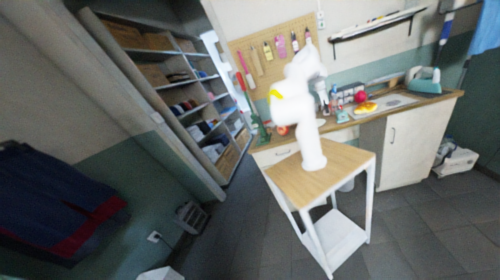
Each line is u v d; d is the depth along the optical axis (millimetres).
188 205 1740
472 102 1420
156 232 1507
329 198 1733
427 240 1159
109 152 1327
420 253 1107
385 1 1083
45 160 848
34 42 1063
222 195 2183
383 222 1356
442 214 1279
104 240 1172
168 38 1974
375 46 1238
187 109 2112
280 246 1430
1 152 733
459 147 1515
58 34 1049
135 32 1524
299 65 644
